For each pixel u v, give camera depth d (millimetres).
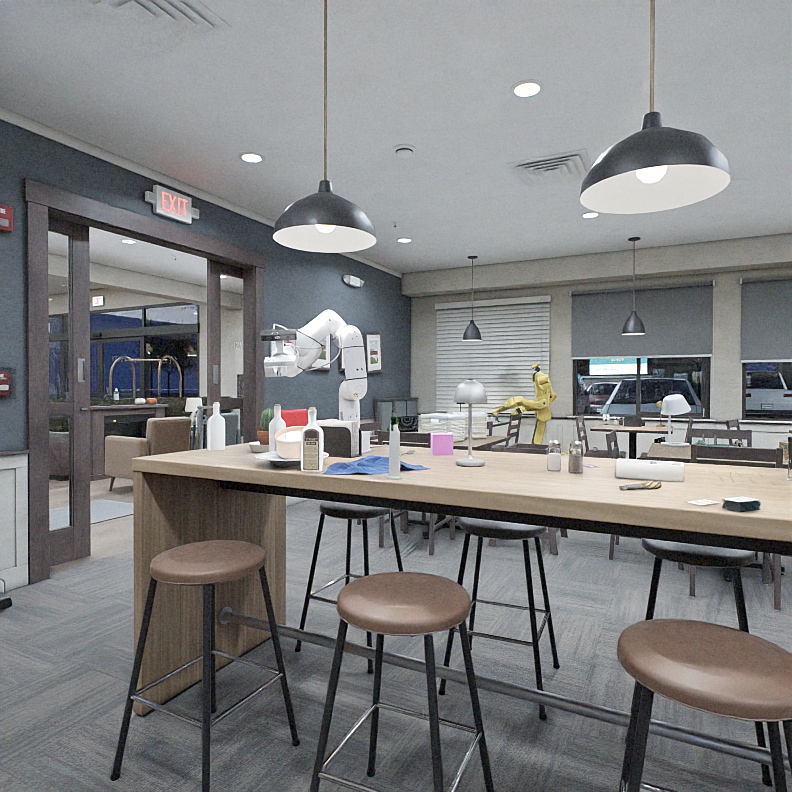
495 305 7228
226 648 2273
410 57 2597
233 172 3998
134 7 2250
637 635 1134
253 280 4910
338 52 2560
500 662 2316
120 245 6081
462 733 1841
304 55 2583
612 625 2678
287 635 2094
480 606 2906
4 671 2233
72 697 2048
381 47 2521
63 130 3348
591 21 2338
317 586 3191
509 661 2324
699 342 6132
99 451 6803
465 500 1353
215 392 4721
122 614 2793
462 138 3442
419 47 2520
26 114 3152
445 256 6556
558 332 6858
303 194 4452
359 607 1286
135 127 3307
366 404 6711
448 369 7484
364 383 2004
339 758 1715
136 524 1920
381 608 1268
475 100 2985
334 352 6077
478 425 4430
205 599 1534
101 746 1770
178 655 2054
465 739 1809
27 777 1629
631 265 6188
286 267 5322
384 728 1866
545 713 1927
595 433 6662
